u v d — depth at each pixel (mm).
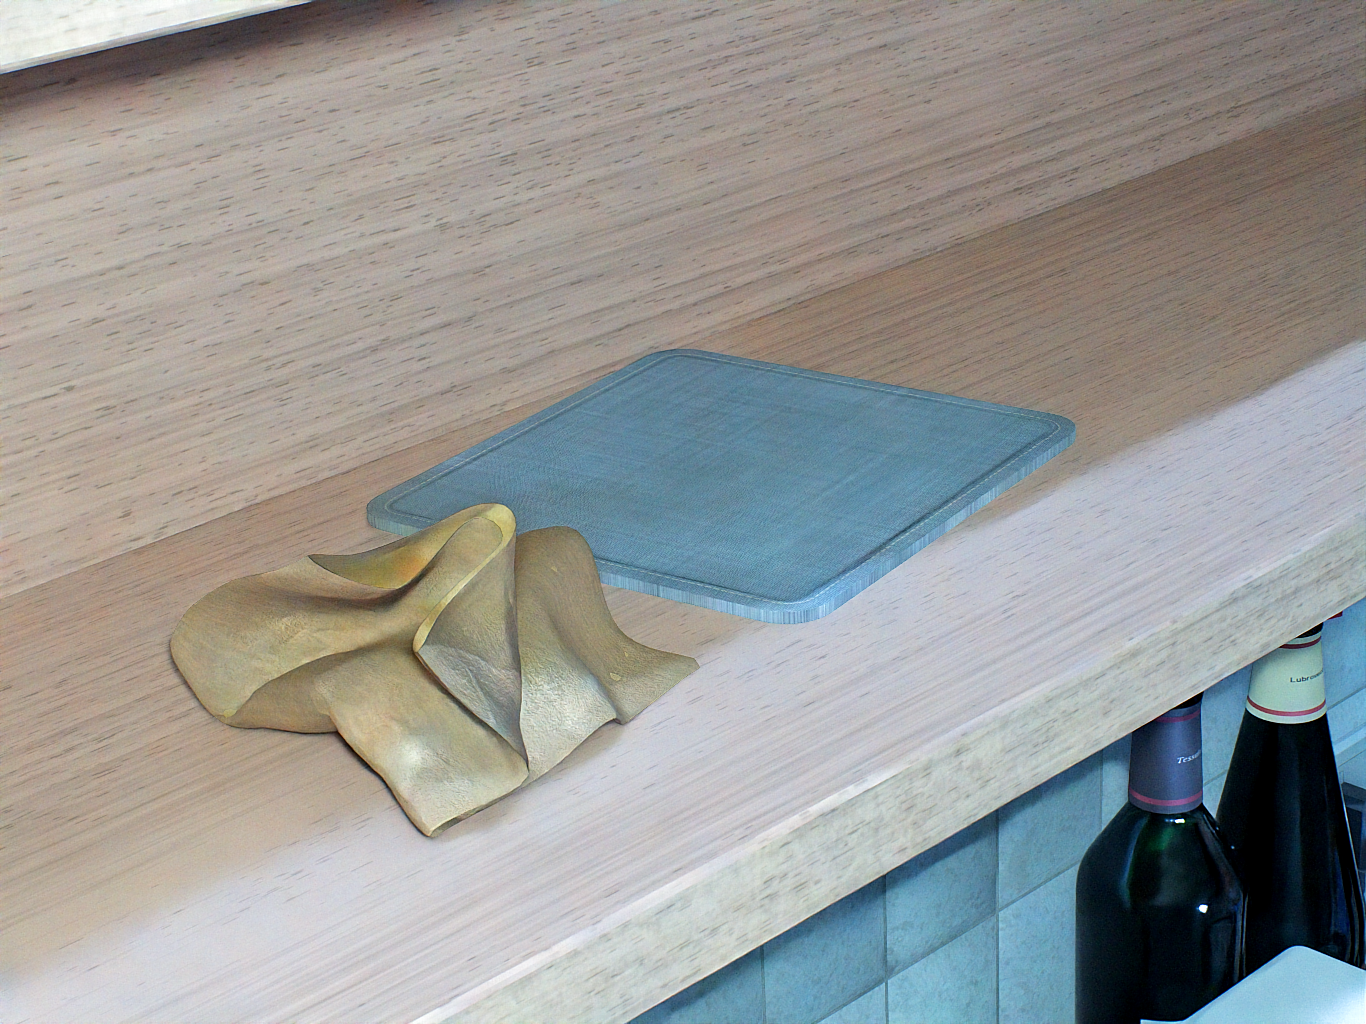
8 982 630
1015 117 1113
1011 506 857
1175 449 893
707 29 980
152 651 788
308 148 870
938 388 954
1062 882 1297
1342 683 1428
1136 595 793
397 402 921
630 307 986
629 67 958
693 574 811
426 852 676
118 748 734
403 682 698
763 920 682
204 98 838
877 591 803
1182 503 853
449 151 910
